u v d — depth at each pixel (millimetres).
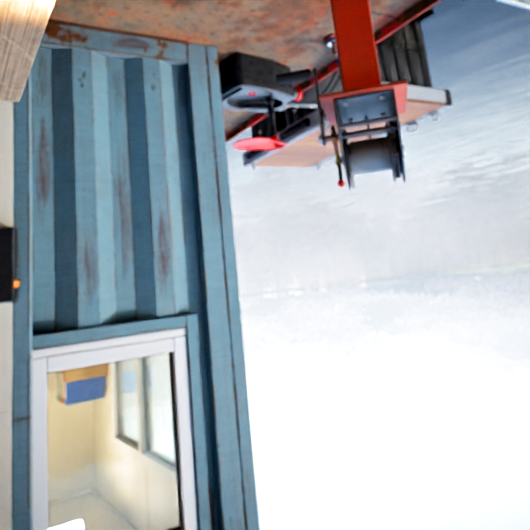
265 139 2626
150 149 2202
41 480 1731
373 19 2415
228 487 2022
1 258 1461
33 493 1712
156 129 2238
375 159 1540
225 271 2233
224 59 2639
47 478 1761
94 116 2120
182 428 1992
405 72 4070
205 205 2261
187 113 2371
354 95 1474
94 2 2035
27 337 1470
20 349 1458
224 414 2082
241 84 2529
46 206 1978
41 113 2053
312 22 2375
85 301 1932
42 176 1997
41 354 1819
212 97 2411
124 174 2157
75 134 2062
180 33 2337
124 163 2168
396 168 1521
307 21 2361
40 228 1950
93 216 2019
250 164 5177
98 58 2204
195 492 1961
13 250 1477
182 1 2094
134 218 2128
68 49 2138
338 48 1575
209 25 2297
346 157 1592
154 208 2148
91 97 2131
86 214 2008
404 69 4073
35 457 1738
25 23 578
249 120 3568
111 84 2225
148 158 2188
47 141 2038
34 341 1811
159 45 2340
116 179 2135
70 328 1896
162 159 2218
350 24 1583
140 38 2302
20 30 591
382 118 1453
